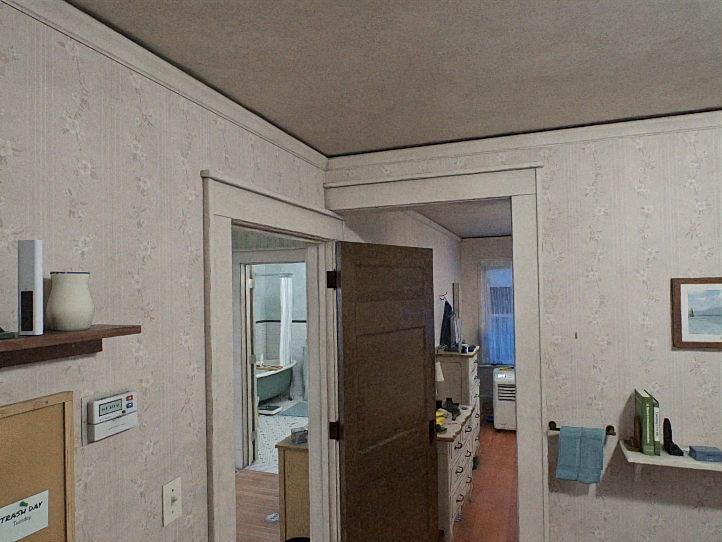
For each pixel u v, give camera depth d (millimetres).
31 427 927
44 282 972
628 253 1857
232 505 1526
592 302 1902
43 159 976
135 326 1023
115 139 1148
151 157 1257
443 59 1328
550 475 1952
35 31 964
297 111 1706
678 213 1798
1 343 762
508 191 2002
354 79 1448
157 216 1273
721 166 1750
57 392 993
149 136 1252
